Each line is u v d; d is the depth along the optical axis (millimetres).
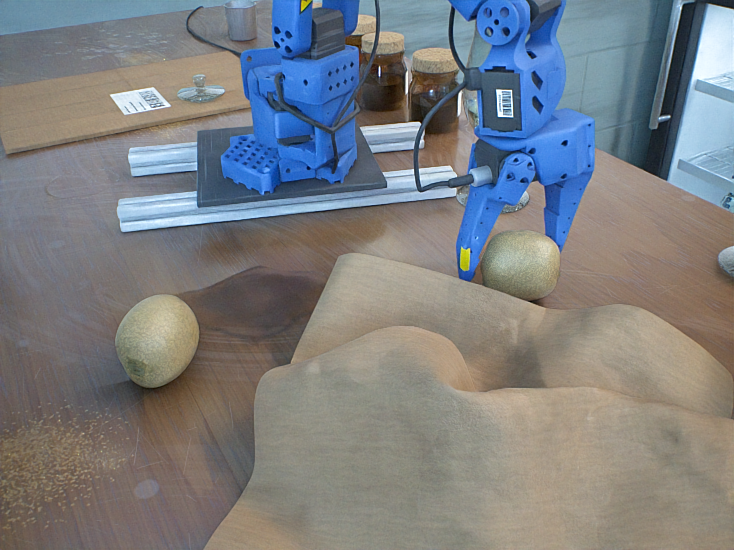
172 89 840
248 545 306
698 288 484
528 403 302
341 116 515
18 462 367
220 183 575
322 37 494
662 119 1913
